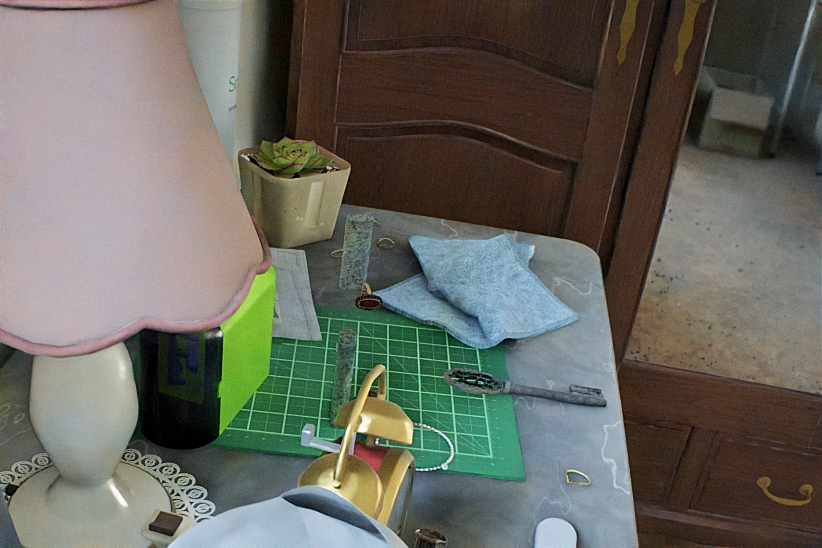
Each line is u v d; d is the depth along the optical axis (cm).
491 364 83.8
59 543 61.4
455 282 92.4
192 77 48.2
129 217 45.8
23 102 43.8
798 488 178.2
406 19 147.7
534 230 161.7
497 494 70.2
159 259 46.8
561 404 79.9
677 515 187.9
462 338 85.7
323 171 99.6
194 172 47.8
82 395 56.4
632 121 150.2
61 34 42.7
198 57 95.7
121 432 58.7
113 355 56.9
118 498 63.1
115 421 58.0
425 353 84.6
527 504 69.4
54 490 63.0
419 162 160.0
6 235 45.3
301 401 77.7
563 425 77.5
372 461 54.0
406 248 101.8
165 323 47.2
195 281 48.3
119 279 46.2
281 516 43.2
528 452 74.4
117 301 46.3
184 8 93.8
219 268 49.4
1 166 44.7
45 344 46.1
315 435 74.2
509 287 92.2
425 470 71.2
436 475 71.6
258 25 158.9
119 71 44.1
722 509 184.6
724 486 181.8
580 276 99.2
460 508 68.7
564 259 102.2
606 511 69.2
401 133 158.6
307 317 87.9
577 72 146.6
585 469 73.0
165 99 46.0
